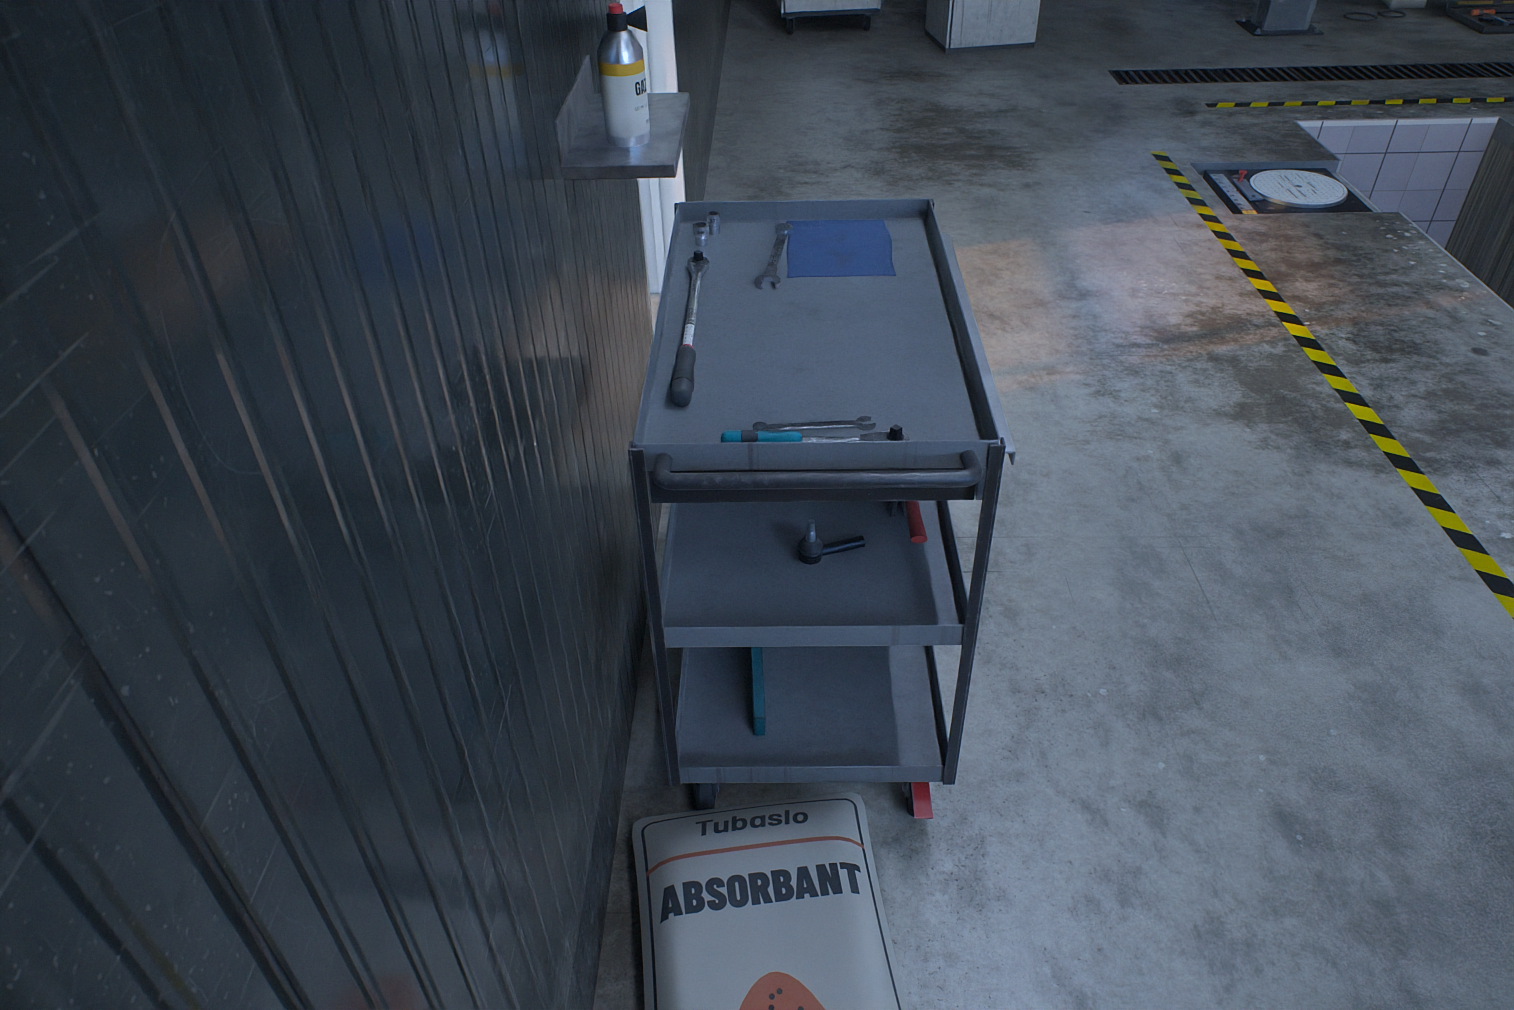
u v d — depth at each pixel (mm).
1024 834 1878
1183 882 1799
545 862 1333
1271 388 3010
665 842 1754
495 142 1133
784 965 1563
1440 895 1773
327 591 706
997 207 4048
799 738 1884
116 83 489
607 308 1844
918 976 1678
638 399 2226
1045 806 1923
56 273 447
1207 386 3024
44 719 437
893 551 1766
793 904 1640
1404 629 2257
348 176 748
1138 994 1650
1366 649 2214
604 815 1765
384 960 800
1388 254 3668
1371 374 3059
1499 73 5209
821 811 1803
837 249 1909
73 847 454
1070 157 4442
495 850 1106
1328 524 2534
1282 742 2028
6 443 417
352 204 754
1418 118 4733
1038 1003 1641
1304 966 1681
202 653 555
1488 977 1663
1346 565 2419
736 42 5900
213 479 567
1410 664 2179
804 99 5102
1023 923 1745
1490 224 4787
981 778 1973
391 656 819
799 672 2007
